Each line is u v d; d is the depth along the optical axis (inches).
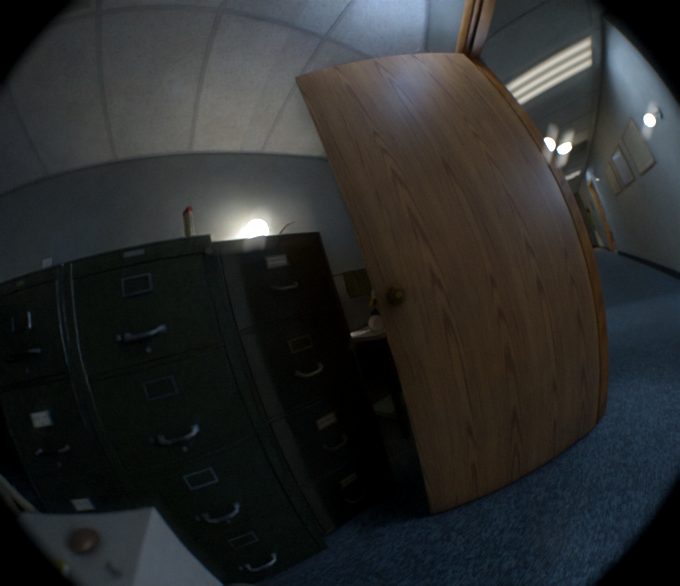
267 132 59.94
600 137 62.47
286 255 34.76
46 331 12.89
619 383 24.21
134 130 36.60
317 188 77.76
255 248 32.55
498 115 25.92
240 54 30.91
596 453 16.11
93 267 17.76
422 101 27.59
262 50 31.75
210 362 23.59
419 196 27.12
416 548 18.77
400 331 26.71
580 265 23.41
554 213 24.37
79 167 34.14
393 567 16.40
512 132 25.56
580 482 14.01
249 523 19.38
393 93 28.20
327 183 80.90
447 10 20.50
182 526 14.91
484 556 12.74
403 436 50.84
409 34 32.35
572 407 22.25
